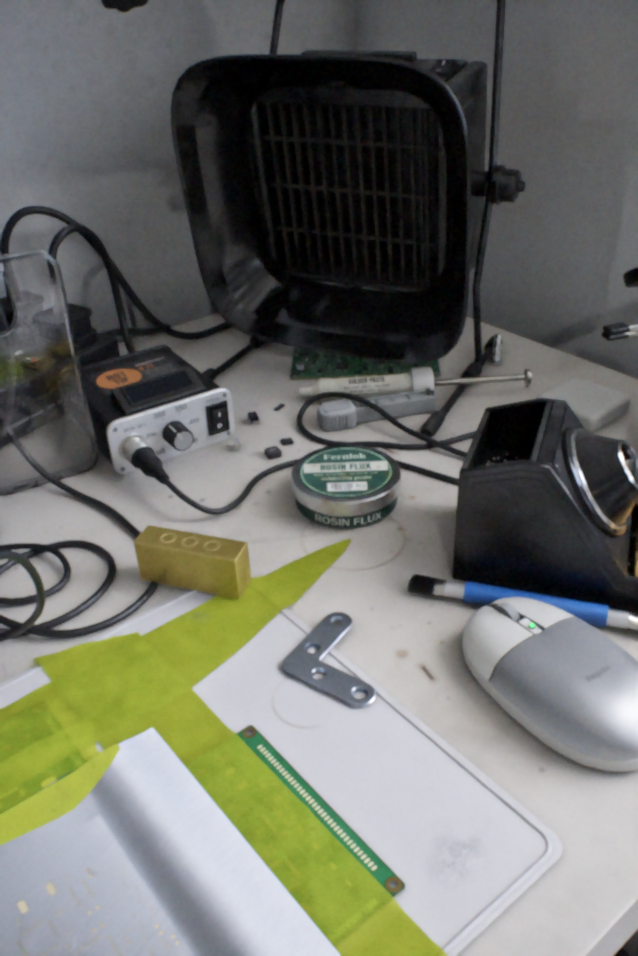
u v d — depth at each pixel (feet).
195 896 0.976
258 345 2.373
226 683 1.280
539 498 1.326
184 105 1.845
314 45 2.563
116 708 1.245
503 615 1.292
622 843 1.036
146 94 2.293
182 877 0.997
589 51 2.044
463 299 1.827
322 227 2.264
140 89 2.276
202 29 2.317
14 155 2.139
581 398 1.950
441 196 1.869
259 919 0.951
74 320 2.019
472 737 1.184
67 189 2.263
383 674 1.294
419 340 1.989
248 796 1.100
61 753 1.170
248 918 0.951
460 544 1.433
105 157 2.293
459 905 0.969
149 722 1.220
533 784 1.114
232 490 1.753
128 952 0.930
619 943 1.017
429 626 1.382
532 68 2.186
